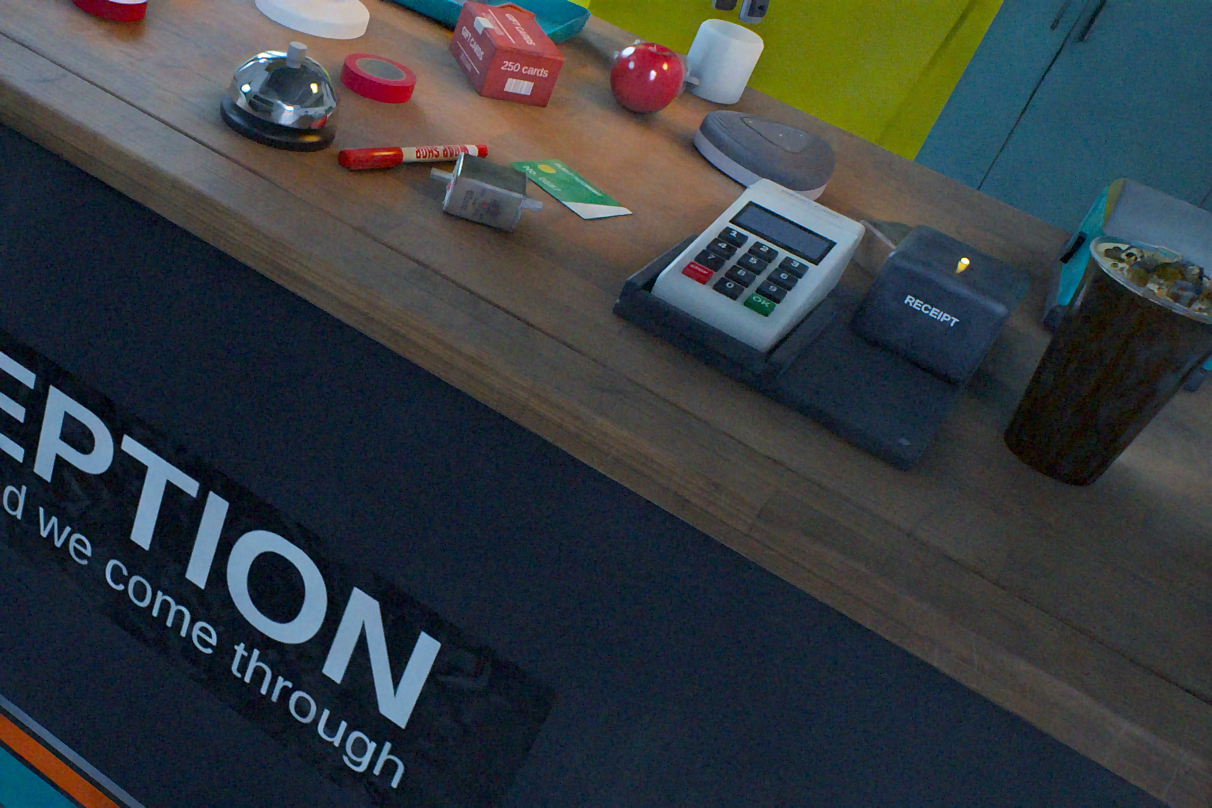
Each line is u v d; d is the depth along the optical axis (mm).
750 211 989
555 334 897
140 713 1233
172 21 1166
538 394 844
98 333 1094
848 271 1096
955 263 953
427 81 1200
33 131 998
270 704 1135
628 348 905
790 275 935
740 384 904
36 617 1267
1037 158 3415
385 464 982
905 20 2699
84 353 1111
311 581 1061
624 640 924
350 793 1120
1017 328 1089
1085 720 731
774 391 894
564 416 840
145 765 1256
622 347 905
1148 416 870
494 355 856
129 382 1094
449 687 1022
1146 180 3303
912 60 2748
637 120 1252
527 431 908
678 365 904
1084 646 763
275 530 1063
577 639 944
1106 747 730
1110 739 727
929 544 808
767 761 896
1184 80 3190
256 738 1160
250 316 1002
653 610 903
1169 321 824
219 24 1187
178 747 1221
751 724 893
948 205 1276
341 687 1084
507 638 977
